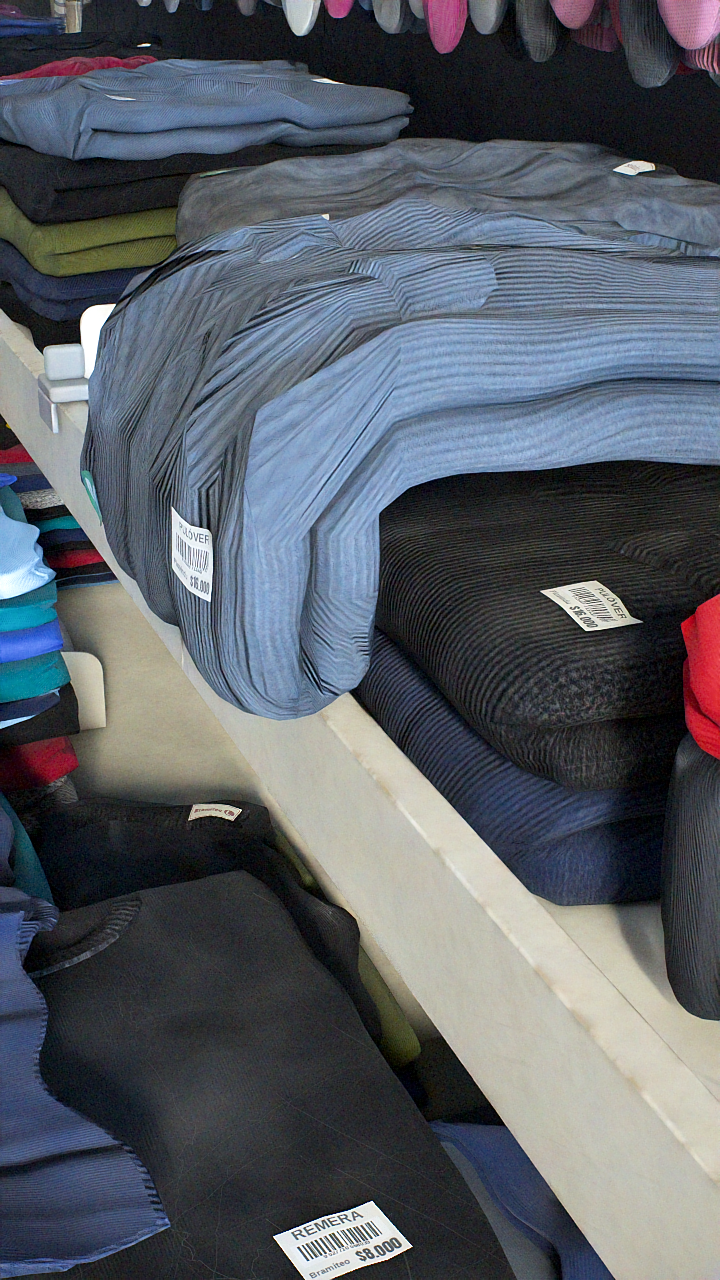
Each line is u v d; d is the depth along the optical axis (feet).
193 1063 1.958
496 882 1.775
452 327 1.843
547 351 1.850
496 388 1.851
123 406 2.212
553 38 3.488
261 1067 1.965
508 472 2.551
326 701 1.903
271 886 3.087
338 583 1.806
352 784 2.076
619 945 1.971
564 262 2.035
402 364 1.774
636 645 1.953
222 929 2.243
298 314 1.921
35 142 4.454
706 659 1.630
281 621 1.821
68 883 3.148
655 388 1.942
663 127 4.207
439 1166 1.808
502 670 1.941
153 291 2.207
